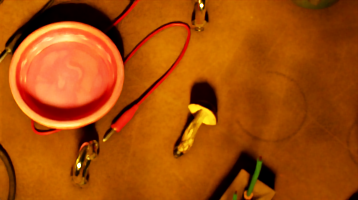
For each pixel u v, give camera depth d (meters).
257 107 1.039
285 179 1.001
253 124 1.031
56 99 1.045
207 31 1.083
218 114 1.038
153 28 1.088
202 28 1.072
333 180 0.997
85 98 1.044
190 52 1.073
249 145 1.021
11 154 1.031
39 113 1.033
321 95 1.041
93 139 1.034
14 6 1.110
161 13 1.096
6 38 1.093
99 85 1.050
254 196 0.968
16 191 1.012
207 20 1.089
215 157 1.017
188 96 1.050
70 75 1.057
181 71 1.063
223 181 1.005
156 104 1.048
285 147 1.017
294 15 1.086
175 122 1.037
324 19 1.081
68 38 1.074
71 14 1.102
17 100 1.025
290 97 1.042
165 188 1.005
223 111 1.040
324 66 1.056
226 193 0.971
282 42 1.072
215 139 1.026
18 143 1.036
